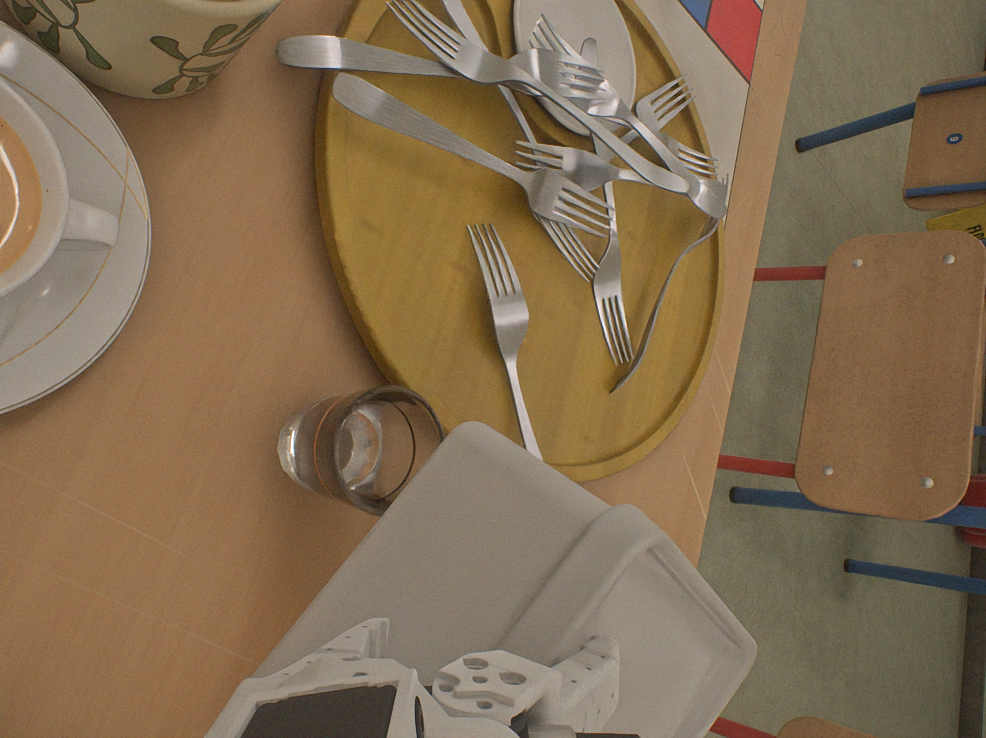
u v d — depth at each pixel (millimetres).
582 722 168
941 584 1905
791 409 1950
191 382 306
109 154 277
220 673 307
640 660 250
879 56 2500
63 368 261
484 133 408
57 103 268
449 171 390
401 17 358
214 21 241
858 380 763
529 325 423
